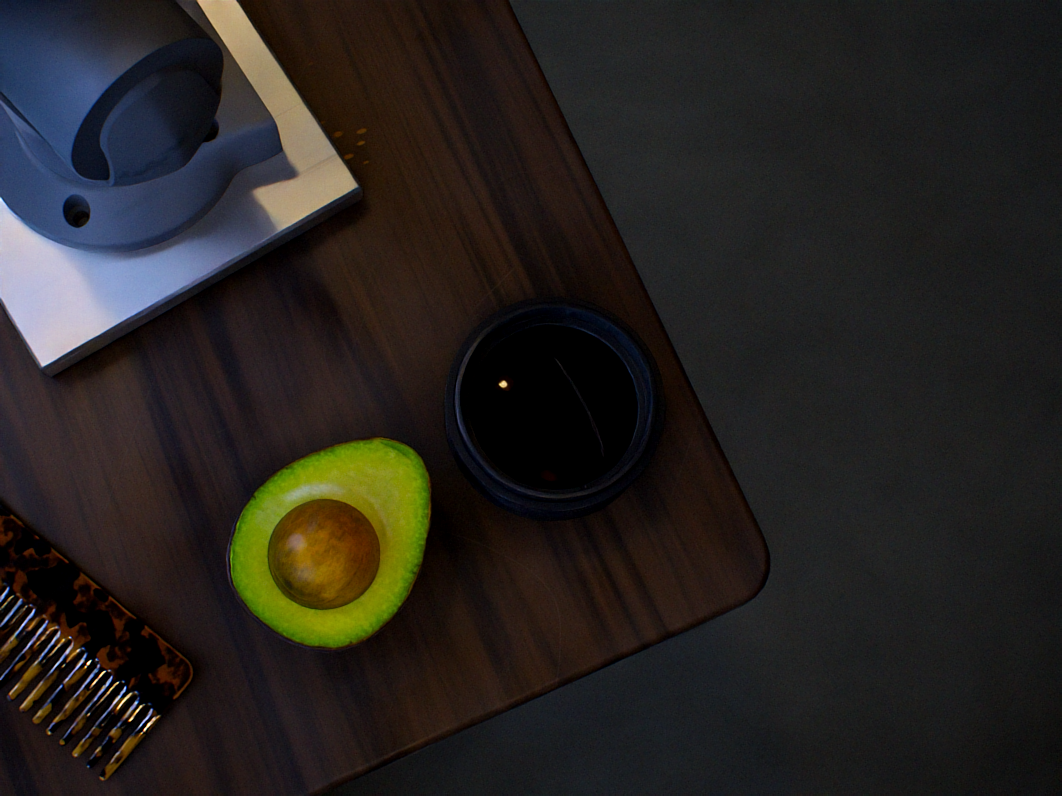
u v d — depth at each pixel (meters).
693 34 1.477
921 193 1.451
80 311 0.581
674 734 1.308
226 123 0.576
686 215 1.429
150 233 0.581
